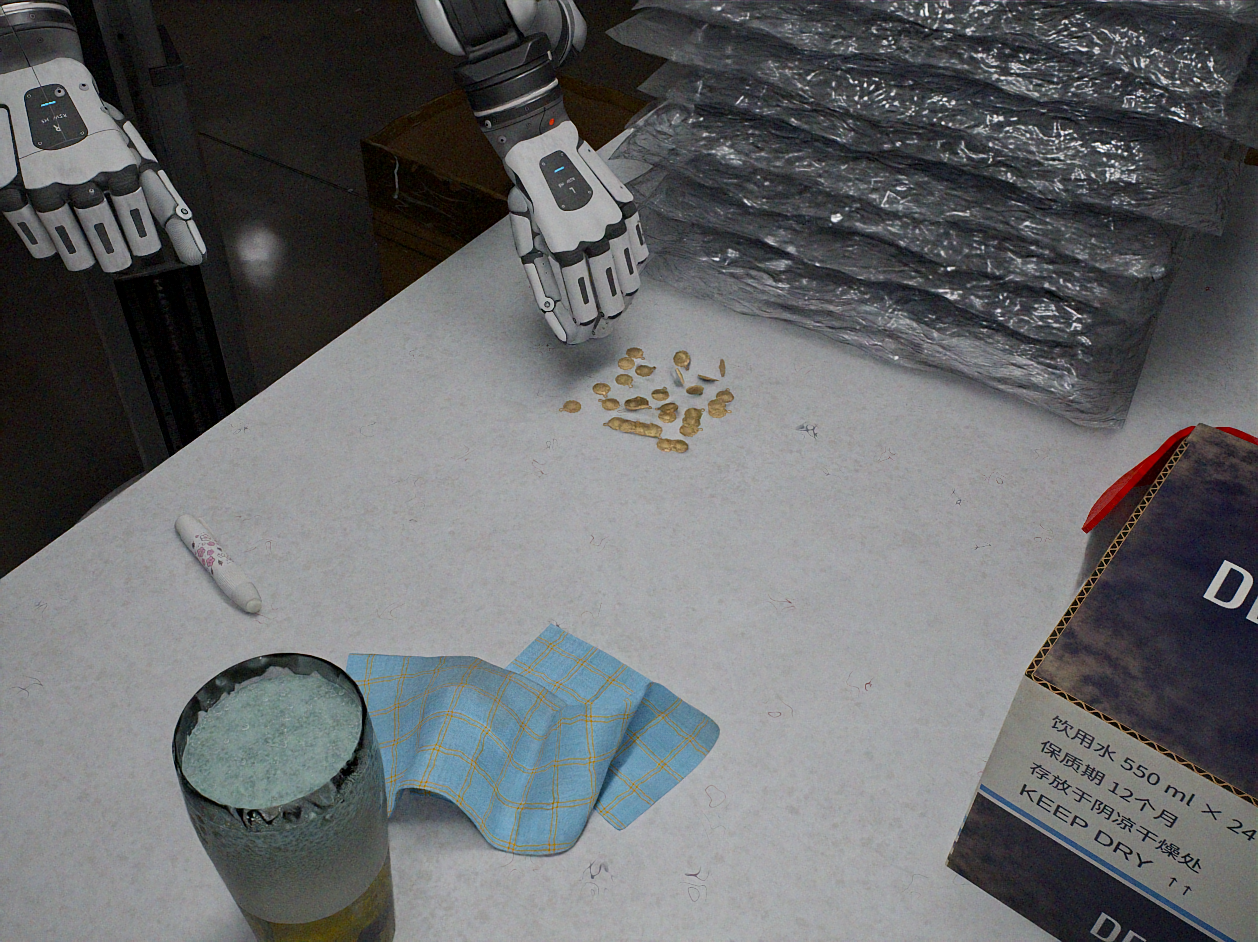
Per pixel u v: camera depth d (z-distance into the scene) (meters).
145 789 0.638
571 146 0.818
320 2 3.645
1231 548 0.565
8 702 0.676
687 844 0.622
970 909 0.599
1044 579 0.764
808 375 0.912
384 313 0.957
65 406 2.240
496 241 1.039
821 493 0.817
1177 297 1.000
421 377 0.899
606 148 1.165
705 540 0.782
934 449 0.853
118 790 0.637
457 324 0.949
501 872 0.608
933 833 0.630
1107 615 0.533
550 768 0.627
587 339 0.861
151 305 1.479
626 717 0.628
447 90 3.234
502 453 0.839
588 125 2.180
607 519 0.794
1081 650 0.518
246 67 3.306
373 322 0.948
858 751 0.666
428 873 0.606
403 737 0.648
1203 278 1.022
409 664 0.686
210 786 0.460
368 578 0.751
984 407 0.889
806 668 0.707
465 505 0.800
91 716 0.671
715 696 0.691
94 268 1.324
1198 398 0.902
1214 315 0.983
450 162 2.162
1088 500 0.818
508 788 0.634
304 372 0.900
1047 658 0.514
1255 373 0.927
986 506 0.811
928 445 0.856
